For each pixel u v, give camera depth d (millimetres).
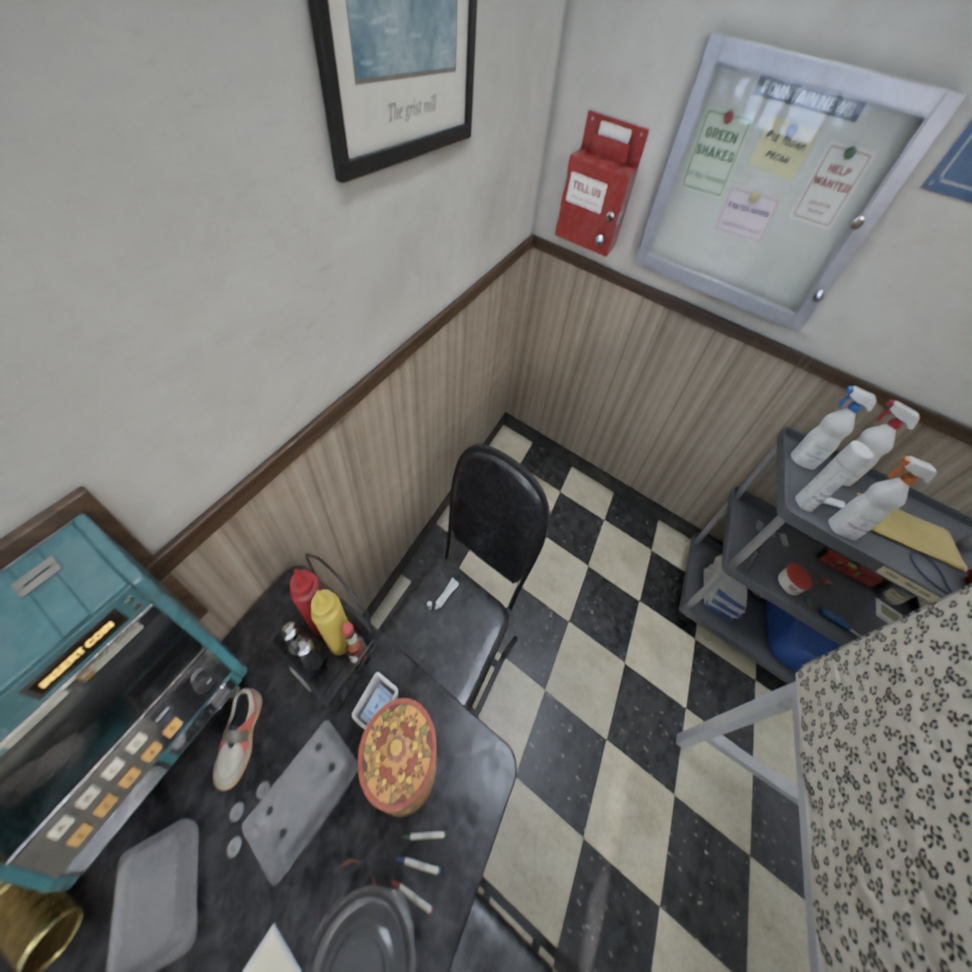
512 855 1290
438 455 1682
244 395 714
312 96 622
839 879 716
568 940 1193
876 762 728
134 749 580
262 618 915
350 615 874
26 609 456
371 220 834
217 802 717
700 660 1762
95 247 459
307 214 692
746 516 1661
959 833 579
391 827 729
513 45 1062
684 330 1581
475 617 1270
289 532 971
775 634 1682
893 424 1203
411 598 1278
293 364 789
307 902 659
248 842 692
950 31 904
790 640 1607
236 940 624
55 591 471
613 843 1343
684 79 1190
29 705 438
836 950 684
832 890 721
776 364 1465
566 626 1773
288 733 792
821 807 810
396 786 609
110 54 414
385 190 838
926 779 643
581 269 1678
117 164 450
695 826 1401
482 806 765
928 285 1142
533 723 1526
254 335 687
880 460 1447
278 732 791
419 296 1105
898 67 969
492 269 1459
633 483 2166
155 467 618
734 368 1554
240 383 698
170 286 543
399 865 700
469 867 711
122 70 426
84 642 466
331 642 822
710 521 1864
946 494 1392
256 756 764
